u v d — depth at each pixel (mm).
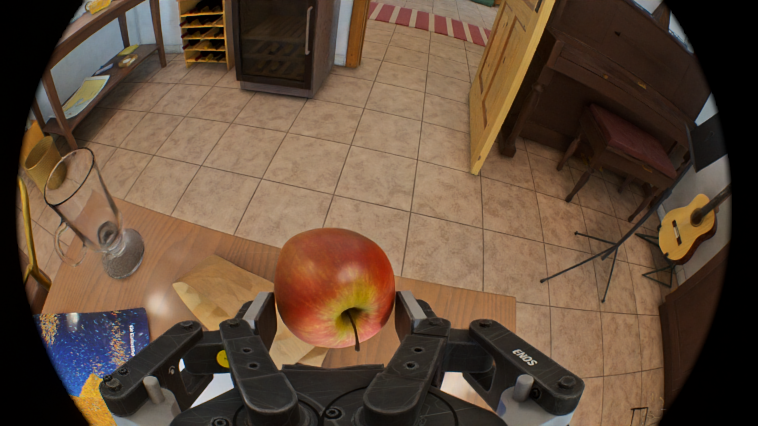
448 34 2887
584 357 1086
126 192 1270
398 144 1703
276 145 1582
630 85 1179
